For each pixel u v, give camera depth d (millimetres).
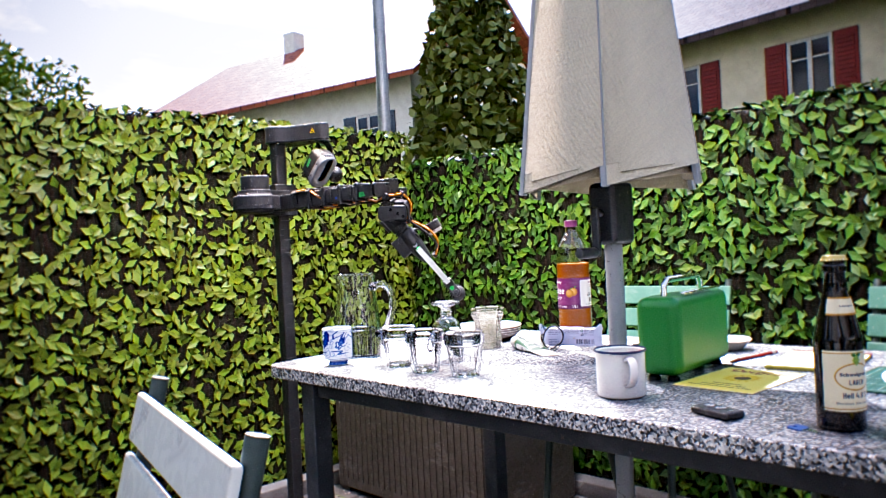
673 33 1426
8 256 2457
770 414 1068
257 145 3119
